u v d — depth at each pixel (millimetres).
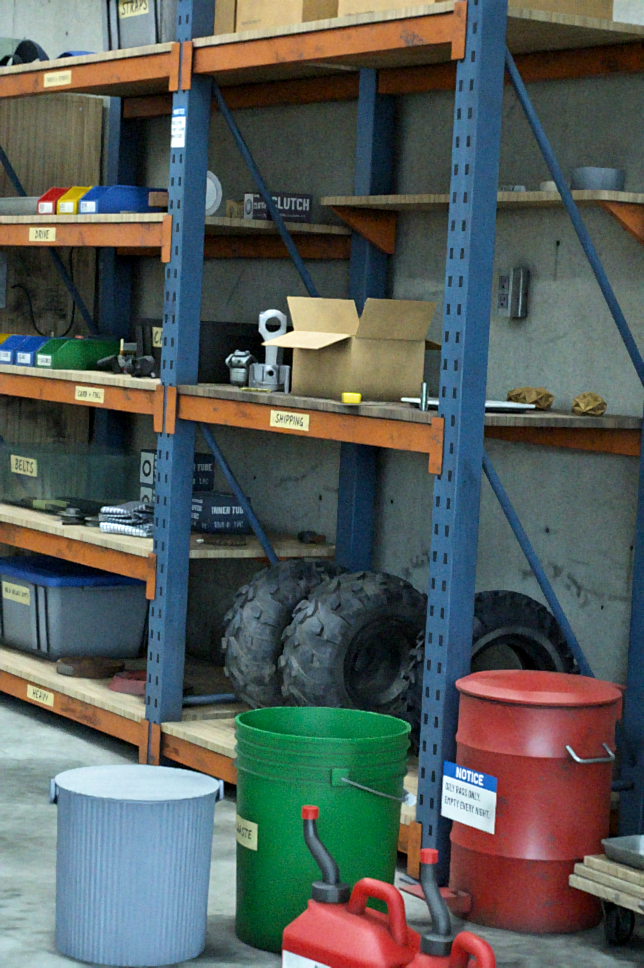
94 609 6008
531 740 4001
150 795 3695
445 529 4248
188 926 3737
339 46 4575
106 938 3693
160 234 5208
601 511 4772
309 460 5740
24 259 6576
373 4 4705
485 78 4177
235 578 6049
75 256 6660
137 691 5541
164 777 3837
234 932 3927
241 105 5877
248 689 5047
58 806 3768
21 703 6022
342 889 3479
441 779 4268
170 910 3707
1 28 7310
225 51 4960
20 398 6609
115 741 5570
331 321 4942
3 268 6496
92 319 6707
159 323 5448
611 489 4745
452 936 3233
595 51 4672
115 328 6482
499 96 4197
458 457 4222
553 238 4911
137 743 5295
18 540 5846
